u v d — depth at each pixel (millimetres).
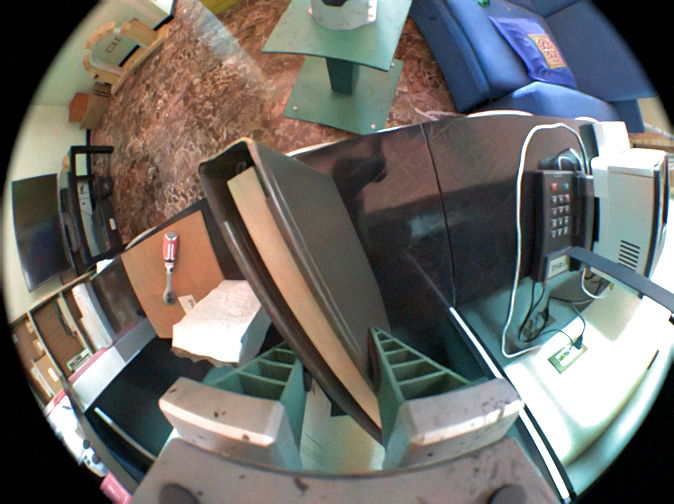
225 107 811
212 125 836
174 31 572
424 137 251
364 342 71
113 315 378
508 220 278
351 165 265
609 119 242
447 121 242
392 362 64
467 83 585
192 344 167
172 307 334
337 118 830
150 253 302
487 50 372
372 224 286
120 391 248
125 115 746
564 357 271
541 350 356
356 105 811
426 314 325
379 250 296
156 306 338
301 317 57
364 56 365
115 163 850
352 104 810
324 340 59
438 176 265
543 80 321
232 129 848
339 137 866
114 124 752
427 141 253
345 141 256
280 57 738
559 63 260
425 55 720
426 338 339
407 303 319
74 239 513
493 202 272
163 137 834
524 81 387
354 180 270
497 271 303
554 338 357
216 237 294
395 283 309
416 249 294
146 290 328
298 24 330
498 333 342
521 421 100
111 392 213
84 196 780
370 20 319
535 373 309
